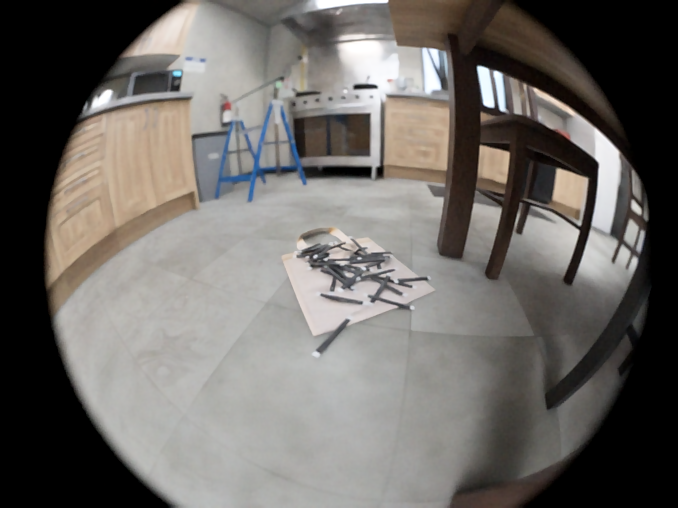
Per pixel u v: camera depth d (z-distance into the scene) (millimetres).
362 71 1863
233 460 144
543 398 176
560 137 252
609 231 1046
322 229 766
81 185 273
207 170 1438
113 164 469
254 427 200
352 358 320
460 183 504
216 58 1172
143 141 629
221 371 274
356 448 186
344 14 1203
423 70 1724
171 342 301
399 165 1934
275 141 1283
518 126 301
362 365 308
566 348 241
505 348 298
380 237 736
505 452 127
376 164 1756
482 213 1075
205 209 1235
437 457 159
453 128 444
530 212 1260
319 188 1545
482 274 522
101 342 210
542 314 351
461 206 533
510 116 309
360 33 1519
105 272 496
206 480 97
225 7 647
